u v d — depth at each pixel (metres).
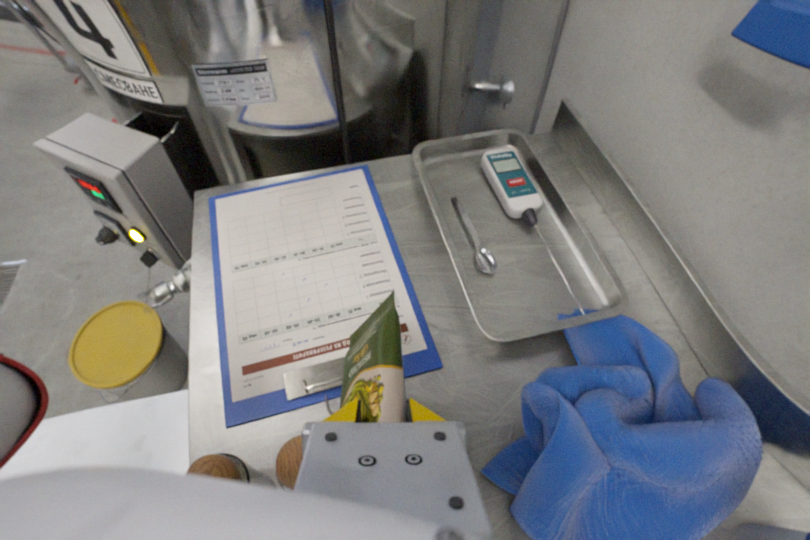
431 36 0.601
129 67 0.543
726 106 0.426
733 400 0.385
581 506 0.371
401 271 0.521
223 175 0.685
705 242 0.482
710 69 0.435
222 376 0.449
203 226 0.568
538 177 0.595
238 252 0.539
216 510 0.074
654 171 0.541
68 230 1.749
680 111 0.477
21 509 0.070
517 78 0.850
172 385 1.311
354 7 0.501
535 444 0.382
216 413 0.430
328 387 0.439
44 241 1.716
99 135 0.589
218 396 0.440
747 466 0.358
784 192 0.393
